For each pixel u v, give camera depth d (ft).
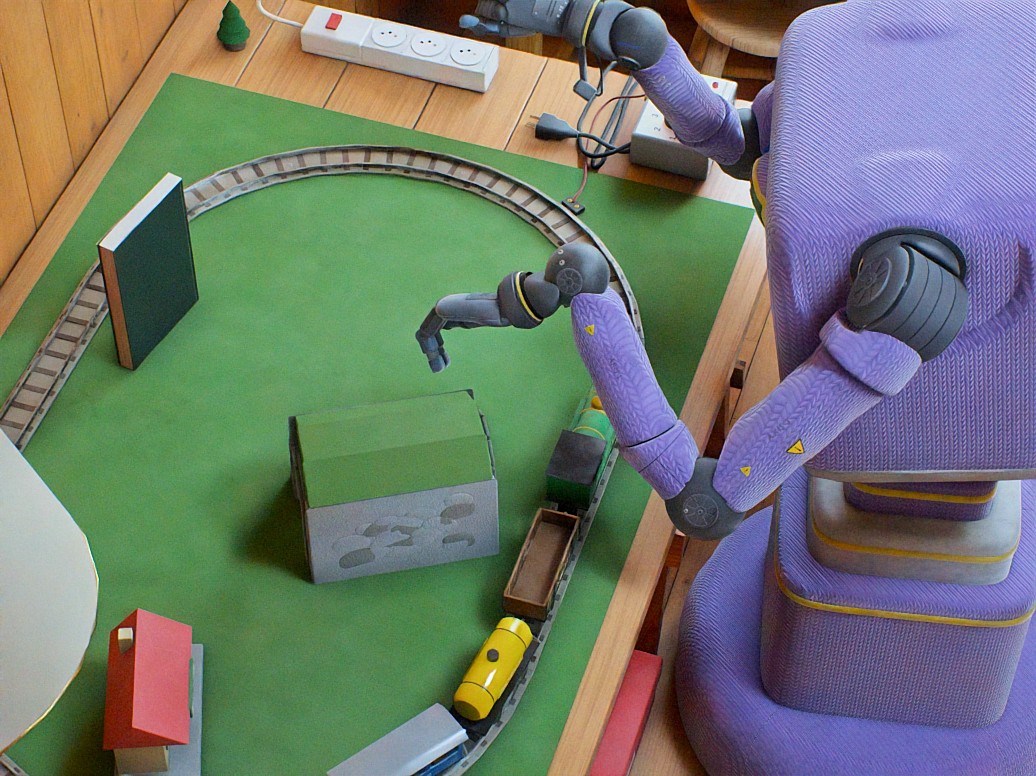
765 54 12.331
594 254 8.350
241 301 9.806
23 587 6.418
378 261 9.969
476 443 8.694
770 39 12.306
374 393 9.482
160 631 8.302
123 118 10.534
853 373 8.111
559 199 10.229
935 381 8.664
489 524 8.840
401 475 8.646
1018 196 8.149
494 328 9.725
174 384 9.500
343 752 8.374
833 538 9.876
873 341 8.063
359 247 10.021
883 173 8.276
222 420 9.379
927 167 8.259
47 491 6.759
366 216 10.144
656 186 10.289
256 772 8.317
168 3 10.890
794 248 8.307
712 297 9.856
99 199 10.187
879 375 8.105
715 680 10.790
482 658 8.328
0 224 9.733
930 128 8.419
